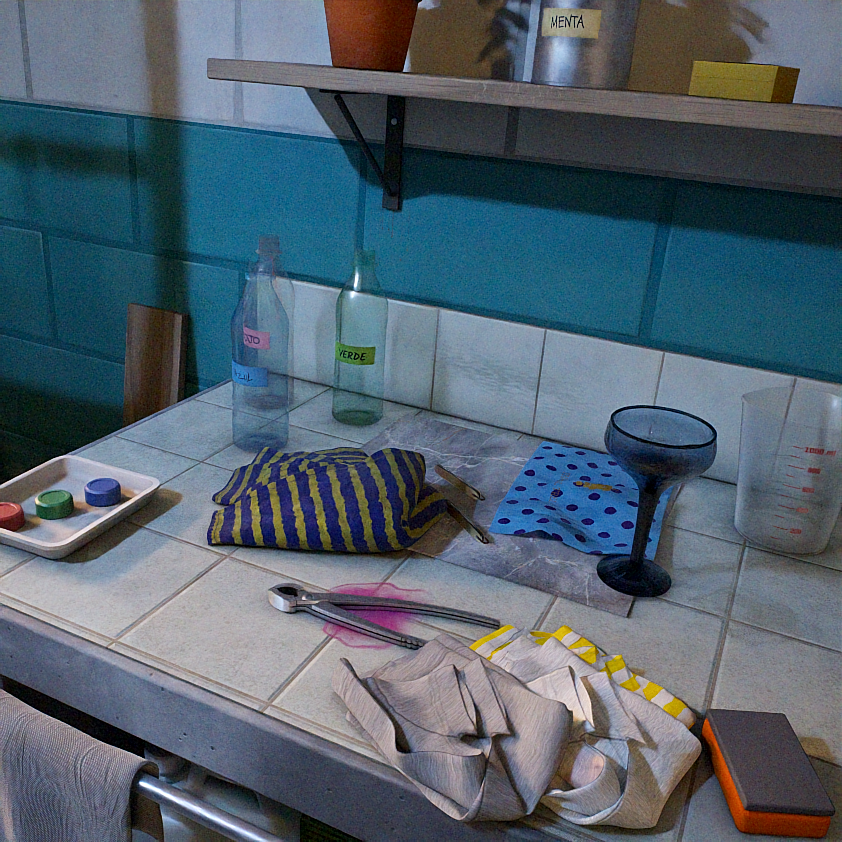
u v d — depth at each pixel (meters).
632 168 0.989
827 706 0.680
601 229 1.025
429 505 0.878
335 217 1.175
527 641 0.694
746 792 0.555
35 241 1.433
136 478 0.913
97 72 1.266
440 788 0.562
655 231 1.000
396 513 0.825
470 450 1.078
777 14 0.879
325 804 0.616
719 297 0.993
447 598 0.781
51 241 1.419
